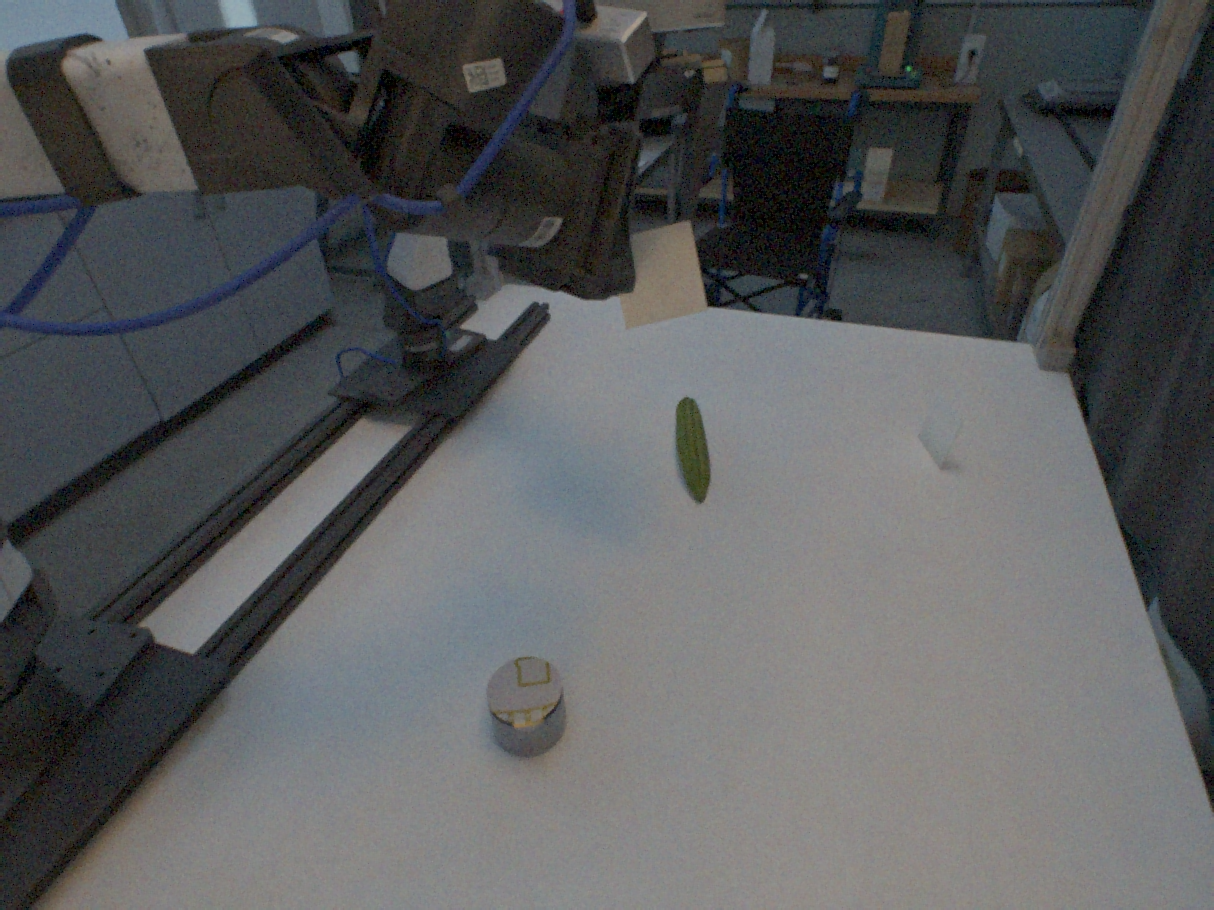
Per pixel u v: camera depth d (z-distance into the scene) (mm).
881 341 1083
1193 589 608
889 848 499
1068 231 1720
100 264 2114
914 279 3363
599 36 364
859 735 568
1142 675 604
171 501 2227
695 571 717
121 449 2353
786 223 2582
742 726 578
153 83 284
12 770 520
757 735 571
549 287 430
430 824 524
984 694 594
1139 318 794
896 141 3894
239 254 2585
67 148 294
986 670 613
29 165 303
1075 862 488
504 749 569
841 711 586
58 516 2188
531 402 979
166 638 671
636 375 1028
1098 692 592
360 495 792
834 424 913
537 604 689
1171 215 772
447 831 519
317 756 570
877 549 732
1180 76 2701
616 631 660
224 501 784
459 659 640
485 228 363
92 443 2183
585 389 1002
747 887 483
